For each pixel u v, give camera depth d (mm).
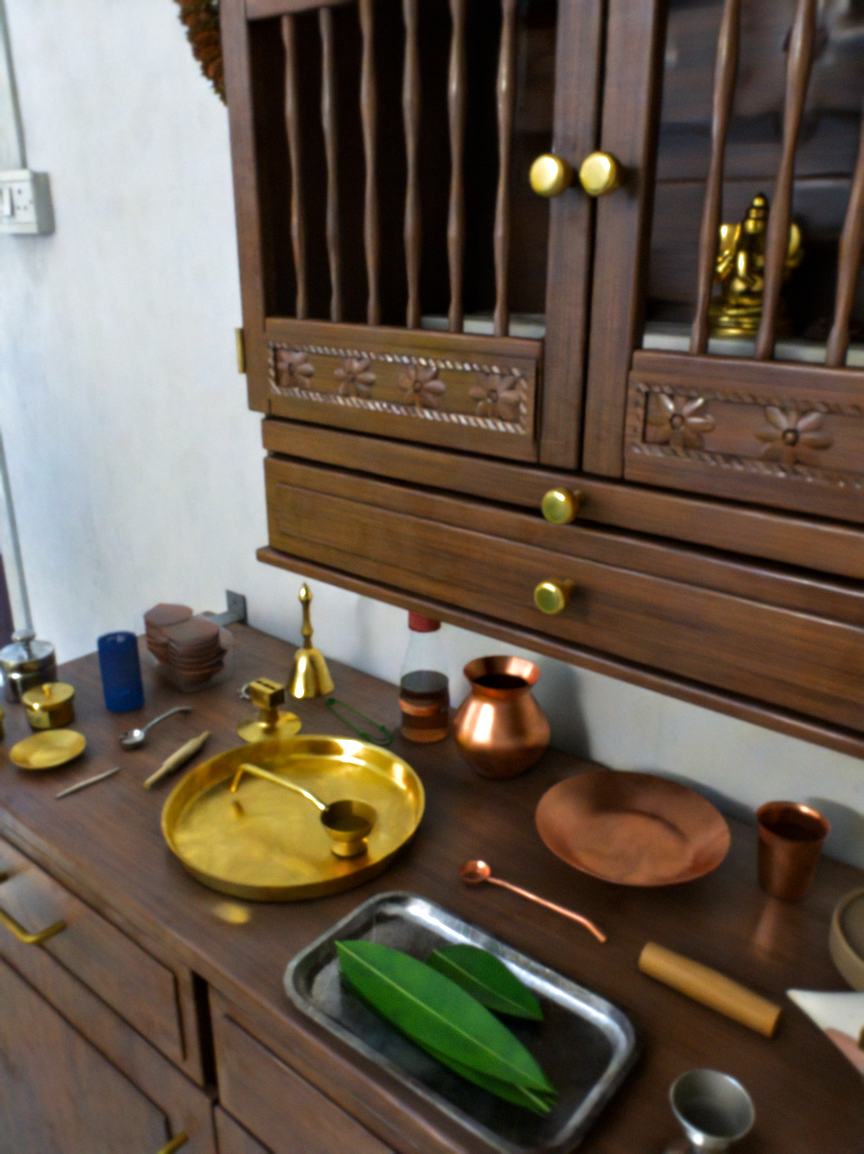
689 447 513
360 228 785
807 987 690
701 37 721
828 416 461
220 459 1280
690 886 795
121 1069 898
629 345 520
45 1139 1105
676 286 788
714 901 778
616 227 506
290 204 723
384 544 684
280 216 718
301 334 685
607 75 487
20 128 1369
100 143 1262
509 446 591
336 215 640
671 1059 630
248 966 710
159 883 799
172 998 771
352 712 1080
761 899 780
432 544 653
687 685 554
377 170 785
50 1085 1037
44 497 1635
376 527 685
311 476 722
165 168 1189
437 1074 618
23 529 1721
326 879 768
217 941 735
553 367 555
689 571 535
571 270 530
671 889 792
